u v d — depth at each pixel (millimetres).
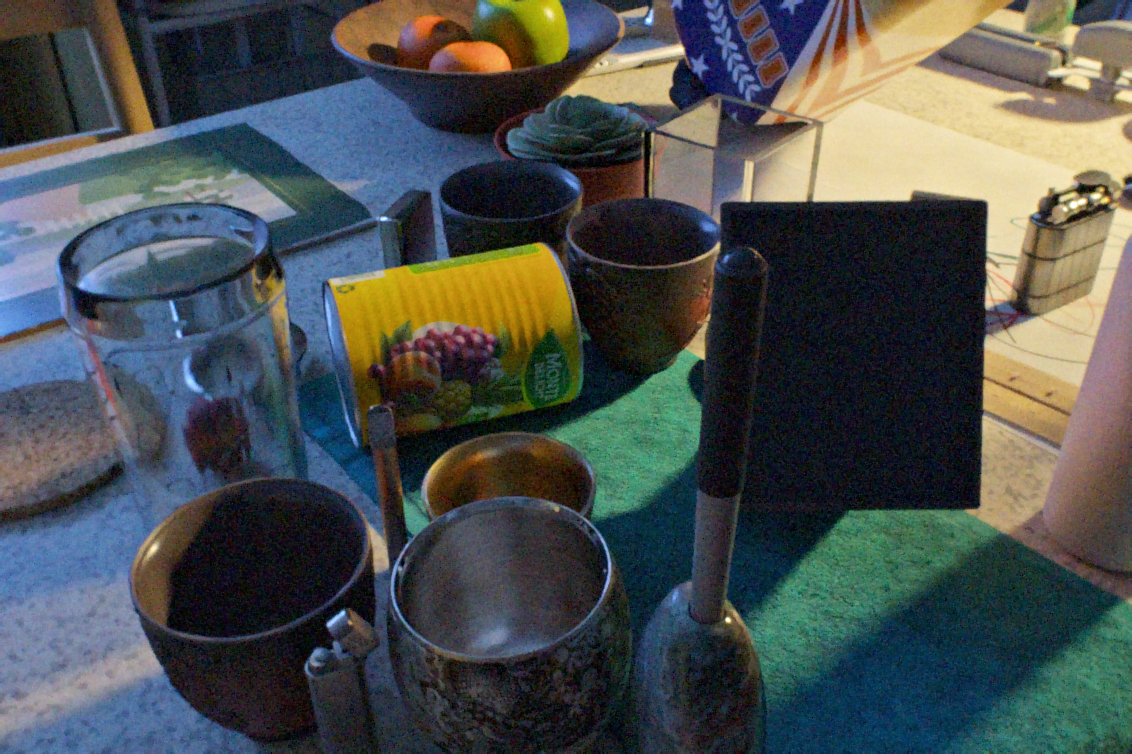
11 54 2061
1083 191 579
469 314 462
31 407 519
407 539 410
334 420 512
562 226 542
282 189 727
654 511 456
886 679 382
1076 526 428
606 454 489
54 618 415
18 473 478
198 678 326
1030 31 976
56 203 712
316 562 387
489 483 442
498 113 796
